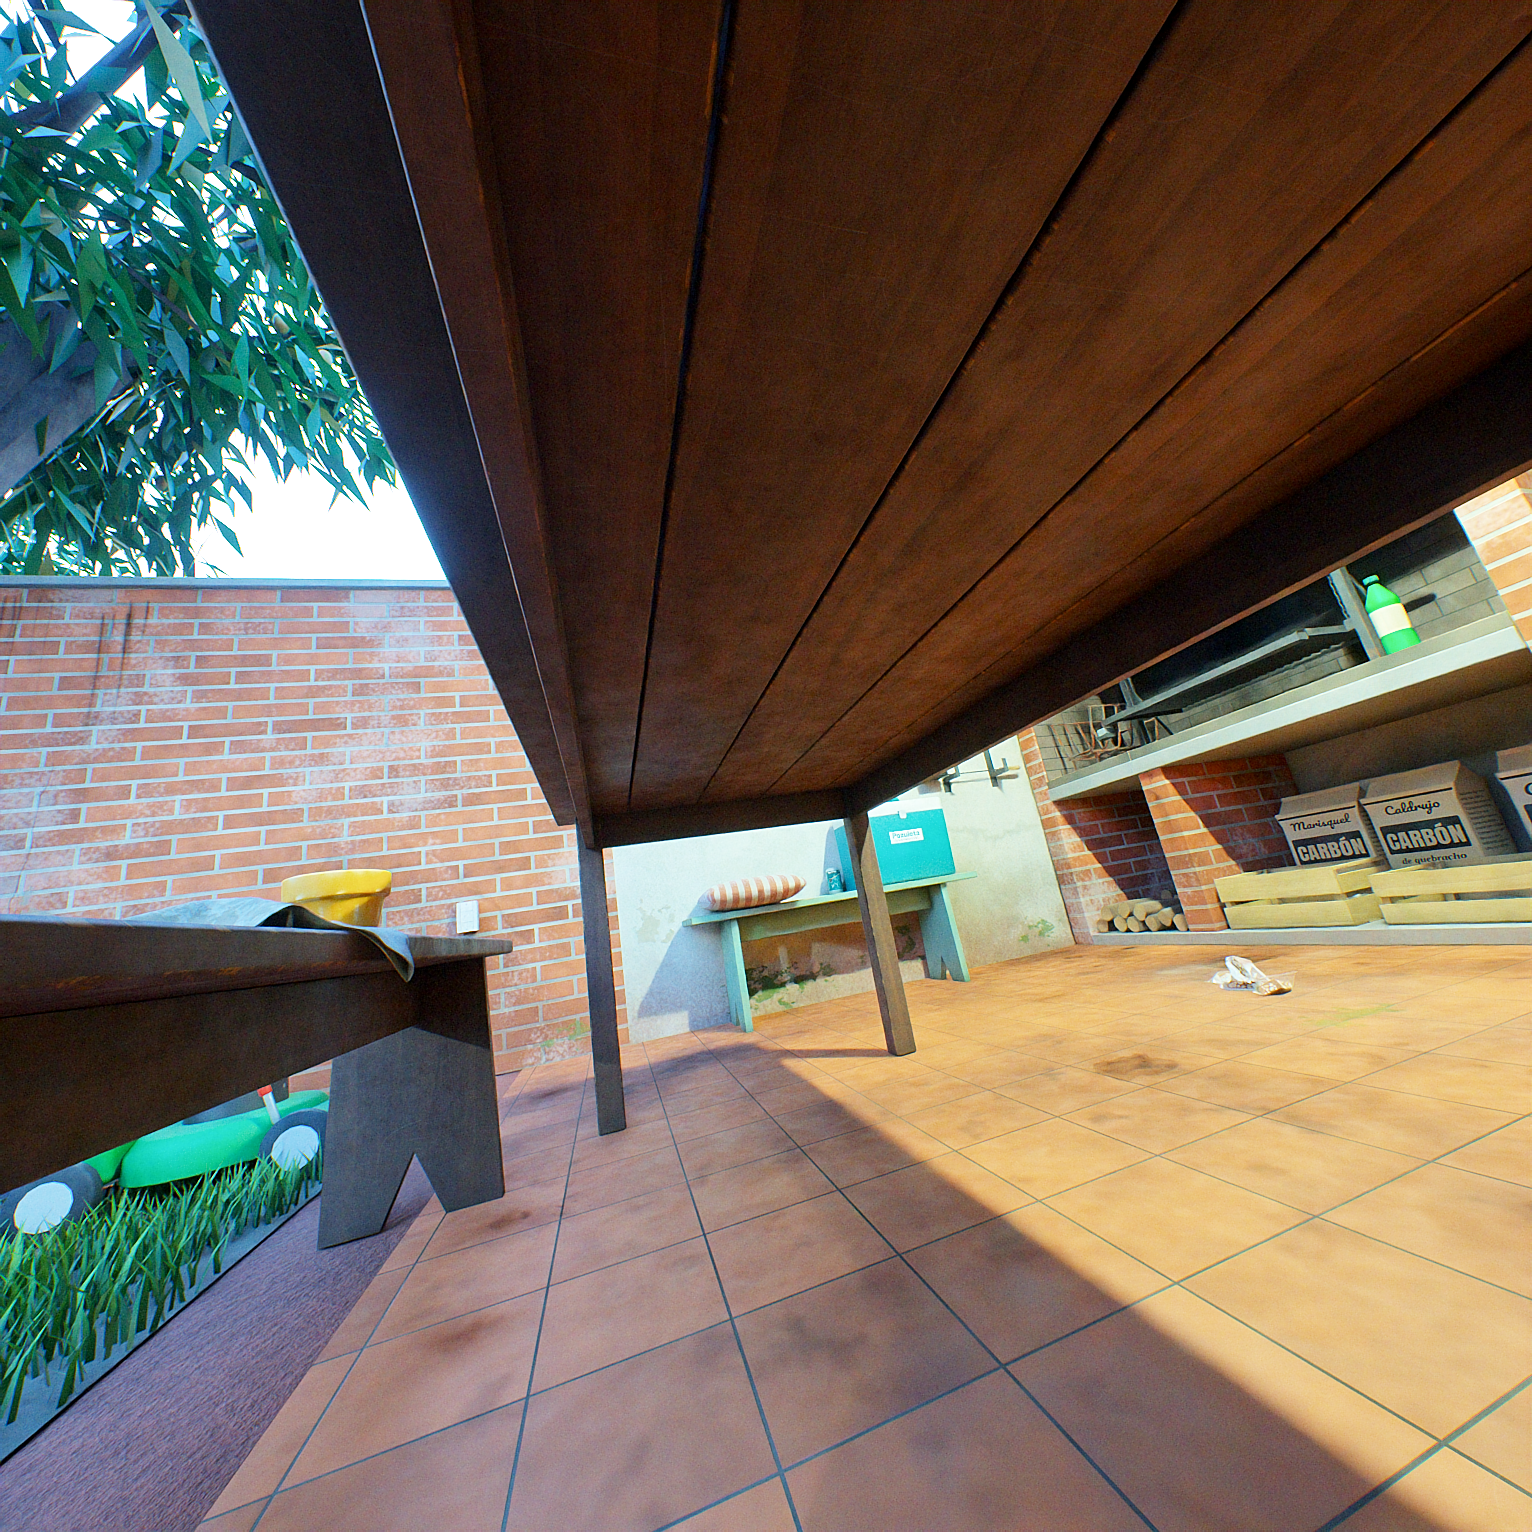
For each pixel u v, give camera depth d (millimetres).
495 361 246
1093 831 3174
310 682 2475
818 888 2809
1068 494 545
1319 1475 381
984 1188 807
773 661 787
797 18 225
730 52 232
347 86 222
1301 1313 510
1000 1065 1323
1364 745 2508
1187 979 1851
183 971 307
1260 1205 667
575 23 217
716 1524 416
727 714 956
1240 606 664
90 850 2117
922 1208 783
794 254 305
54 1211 1222
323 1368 665
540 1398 563
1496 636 1562
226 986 477
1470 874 1690
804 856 2837
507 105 234
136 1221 1127
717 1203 897
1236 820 2577
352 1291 831
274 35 208
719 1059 1862
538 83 230
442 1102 1079
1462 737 2223
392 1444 538
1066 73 253
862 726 1149
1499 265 382
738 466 440
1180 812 2503
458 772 2528
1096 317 370
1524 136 309
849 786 1717
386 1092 1061
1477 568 2053
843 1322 595
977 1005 2004
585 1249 828
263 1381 667
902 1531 390
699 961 2567
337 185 249
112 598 2369
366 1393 612
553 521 464
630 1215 907
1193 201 312
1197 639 726
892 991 1583
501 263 235
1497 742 2138
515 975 2362
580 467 416
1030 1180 807
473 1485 481
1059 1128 952
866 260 314
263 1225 1122
